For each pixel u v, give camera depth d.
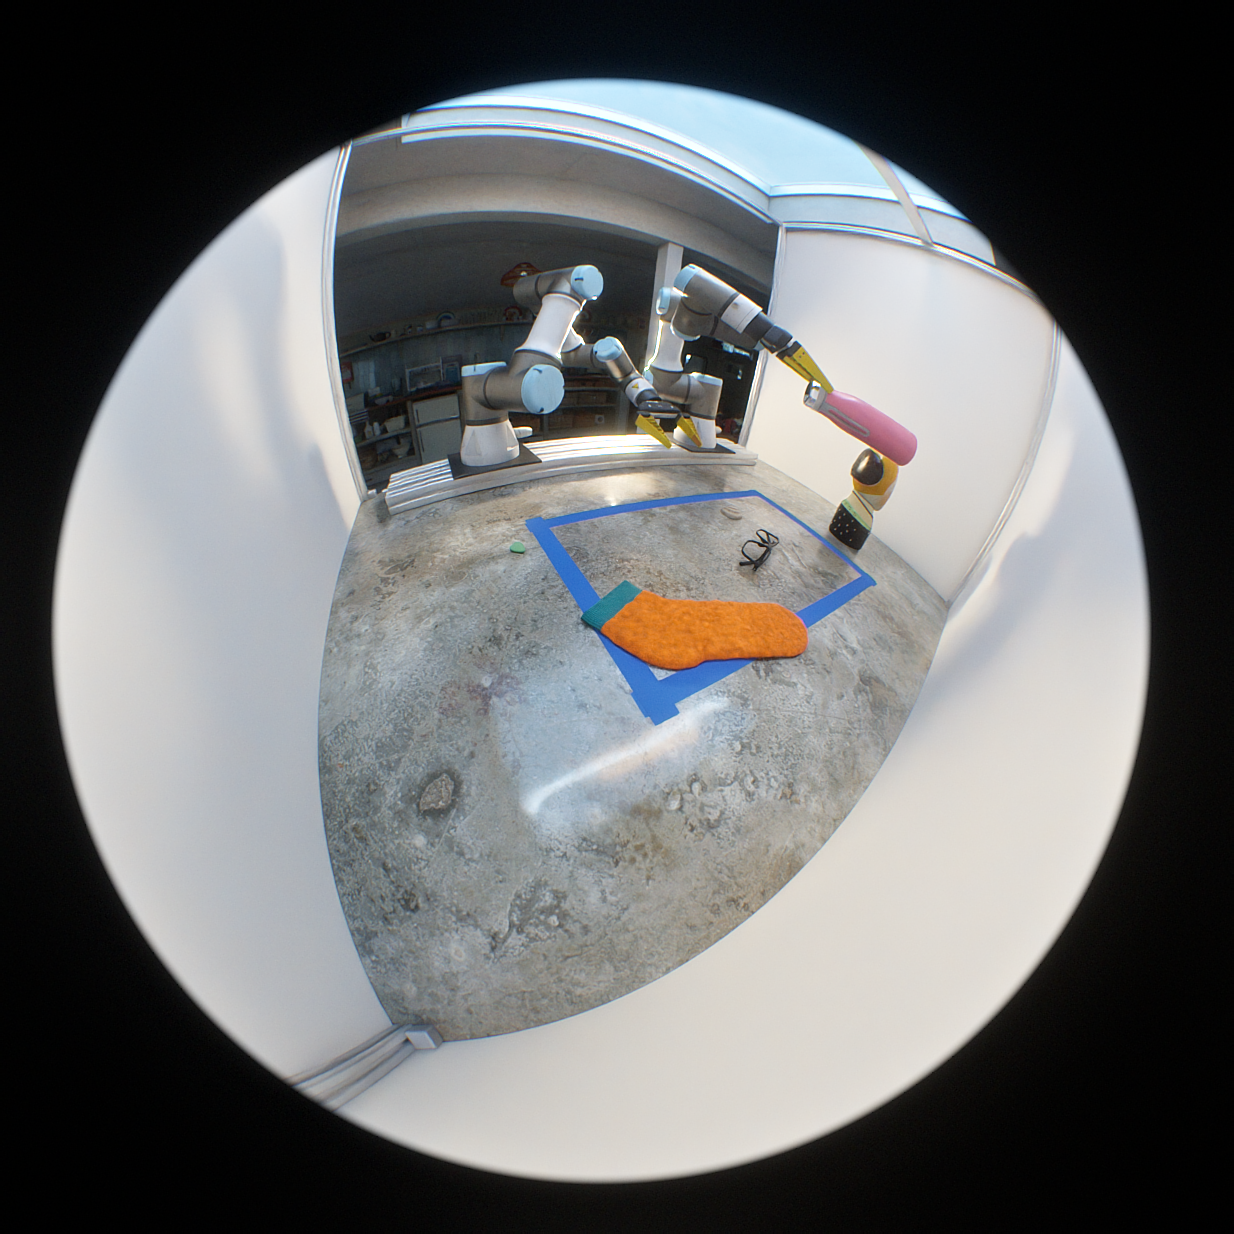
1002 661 0.113
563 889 0.175
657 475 0.666
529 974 0.125
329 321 0.228
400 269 0.955
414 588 0.365
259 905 0.053
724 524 0.532
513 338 2.608
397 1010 0.075
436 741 0.241
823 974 0.054
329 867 0.142
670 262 0.758
